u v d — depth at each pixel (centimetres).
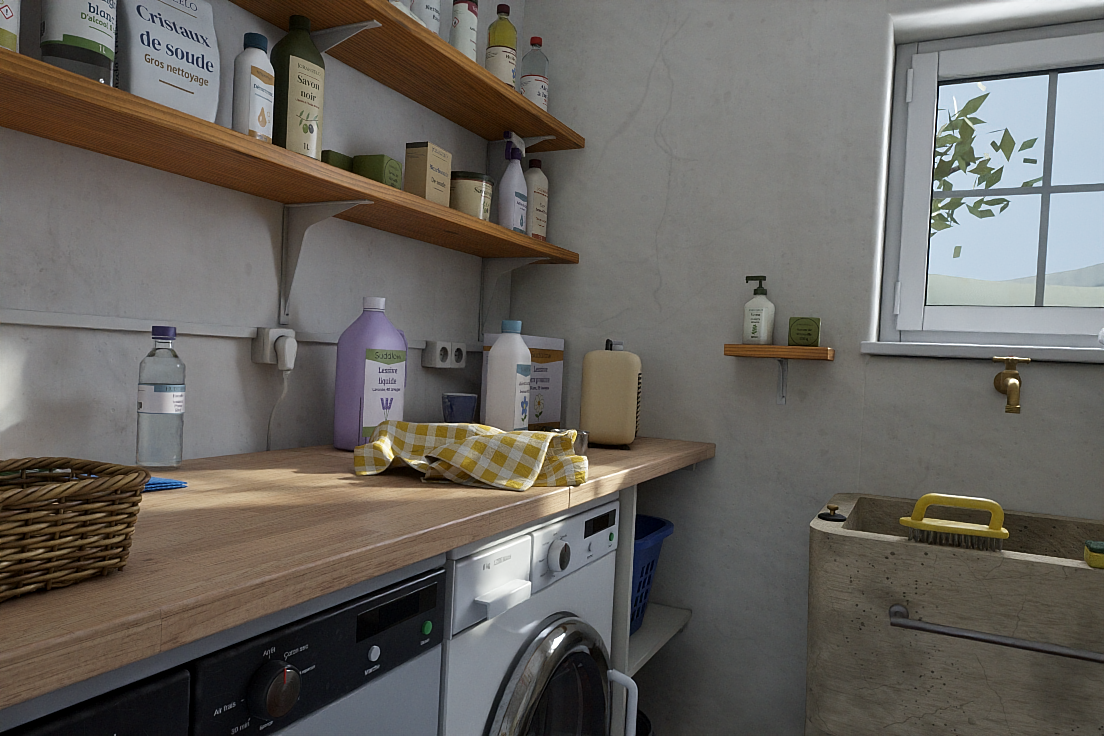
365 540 78.0
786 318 191.1
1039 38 181.4
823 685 136.2
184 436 129.6
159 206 123.1
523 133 201.2
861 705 132.6
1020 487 168.8
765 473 193.3
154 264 122.9
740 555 196.0
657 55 206.2
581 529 136.3
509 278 225.3
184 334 128.5
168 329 114.0
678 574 203.3
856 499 172.2
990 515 165.3
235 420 138.9
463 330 204.7
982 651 124.2
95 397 115.4
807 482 188.8
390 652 88.5
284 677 70.9
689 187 202.2
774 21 192.6
